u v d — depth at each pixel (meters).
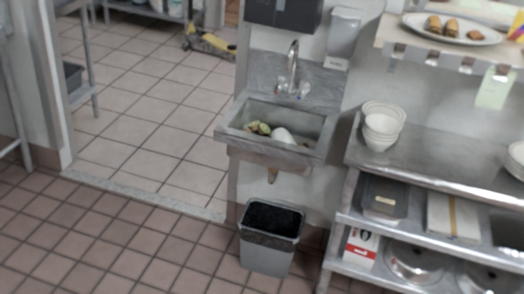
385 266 1.996
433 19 1.541
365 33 1.770
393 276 1.955
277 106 1.960
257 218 2.314
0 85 2.561
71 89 3.007
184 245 2.384
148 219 2.513
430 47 1.455
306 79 1.928
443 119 1.853
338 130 2.031
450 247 1.736
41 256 2.253
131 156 2.951
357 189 1.960
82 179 2.729
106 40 4.353
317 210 2.312
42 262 2.224
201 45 4.254
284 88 1.909
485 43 1.444
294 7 1.678
